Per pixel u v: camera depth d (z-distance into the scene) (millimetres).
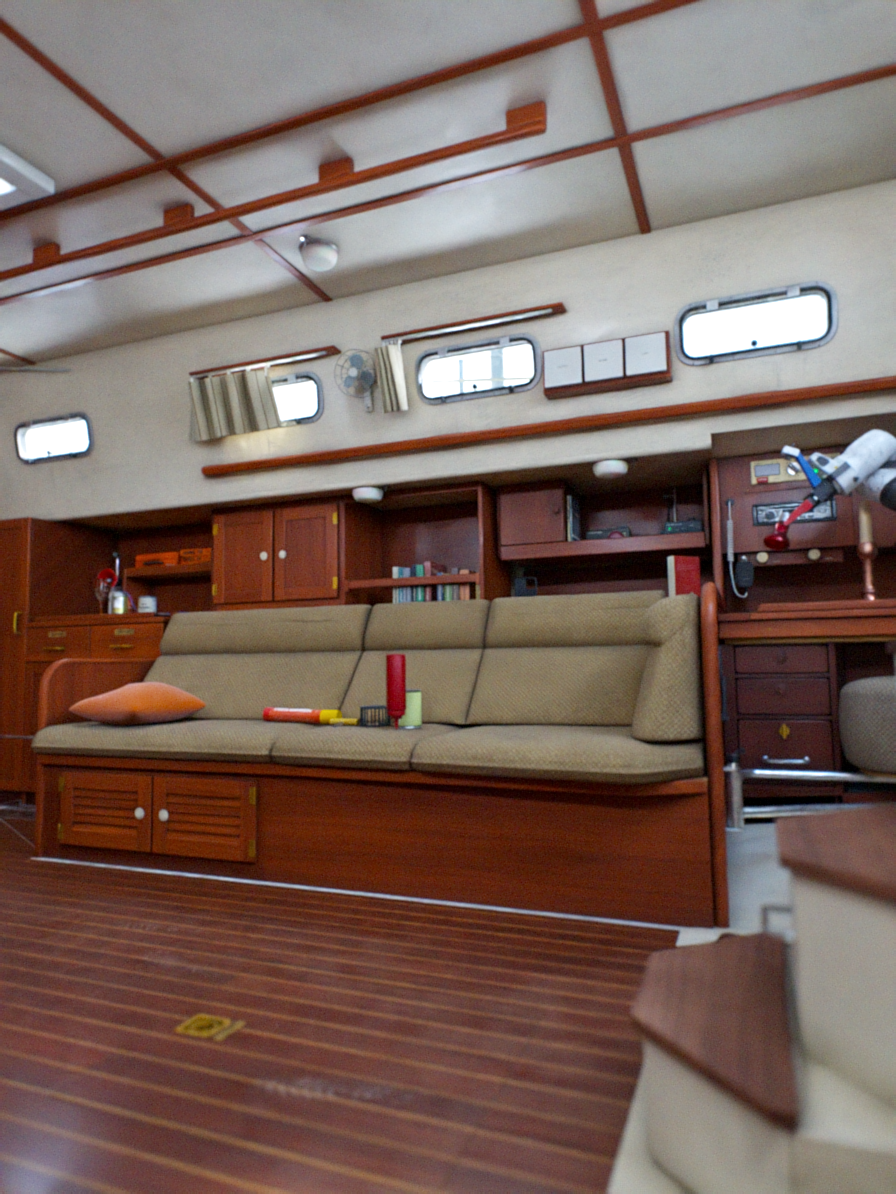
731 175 2168
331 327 2890
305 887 2091
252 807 2162
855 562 2704
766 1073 803
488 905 1907
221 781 2208
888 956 782
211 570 3331
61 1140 986
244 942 1682
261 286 2764
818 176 2179
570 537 2914
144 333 3139
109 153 2037
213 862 2218
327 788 2098
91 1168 930
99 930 1773
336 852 2074
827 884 850
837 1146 723
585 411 2591
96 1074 1145
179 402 3180
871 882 787
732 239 2366
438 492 2958
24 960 1597
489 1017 1310
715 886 1732
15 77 1771
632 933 1703
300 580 3146
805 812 1840
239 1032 1270
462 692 2370
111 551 3825
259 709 2571
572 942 1654
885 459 1921
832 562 2731
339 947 1644
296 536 3168
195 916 1862
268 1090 1095
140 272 2654
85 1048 1224
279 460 2977
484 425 2723
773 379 2373
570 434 2618
